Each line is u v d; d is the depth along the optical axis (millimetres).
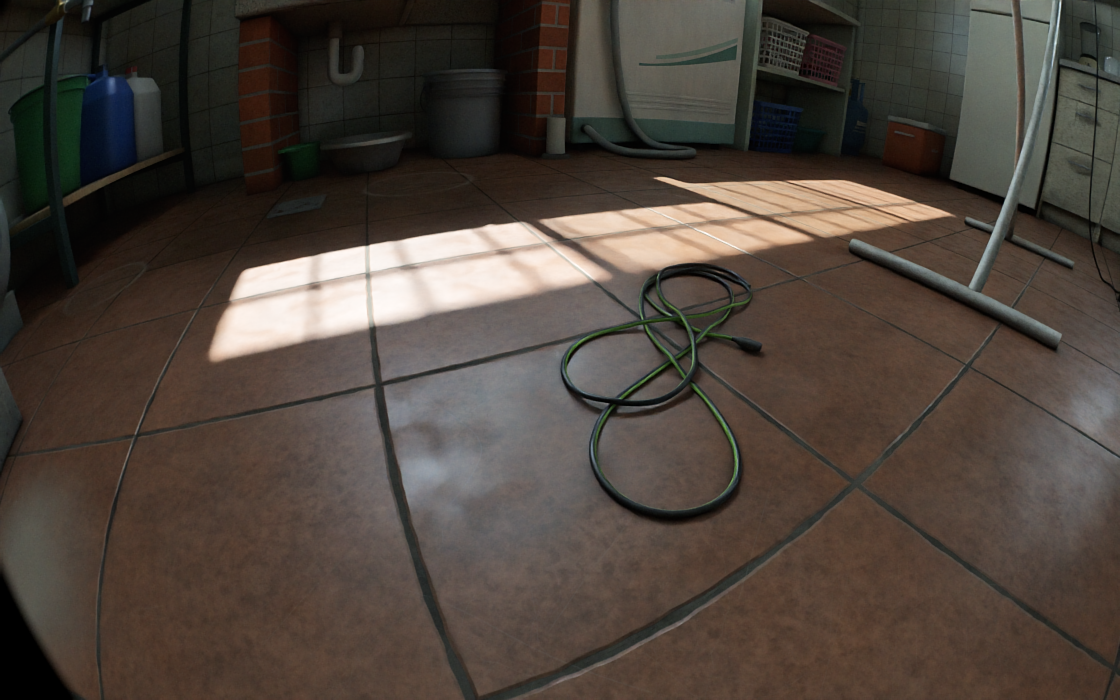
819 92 2418
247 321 348
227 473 183
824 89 2346
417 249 564
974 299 508
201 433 202
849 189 1313
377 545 178
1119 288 731
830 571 188
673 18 1489
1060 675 83
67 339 206
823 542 206
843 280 569
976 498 221
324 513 186
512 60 1433
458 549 189
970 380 353
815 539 208
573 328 407
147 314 314
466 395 304
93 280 354
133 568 84
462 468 241
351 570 160
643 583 184
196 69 894
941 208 1272
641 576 188
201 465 179
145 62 706
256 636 103
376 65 1363
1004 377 356
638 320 413
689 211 832
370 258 525
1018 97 660
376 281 463
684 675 139
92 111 377
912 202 1276
